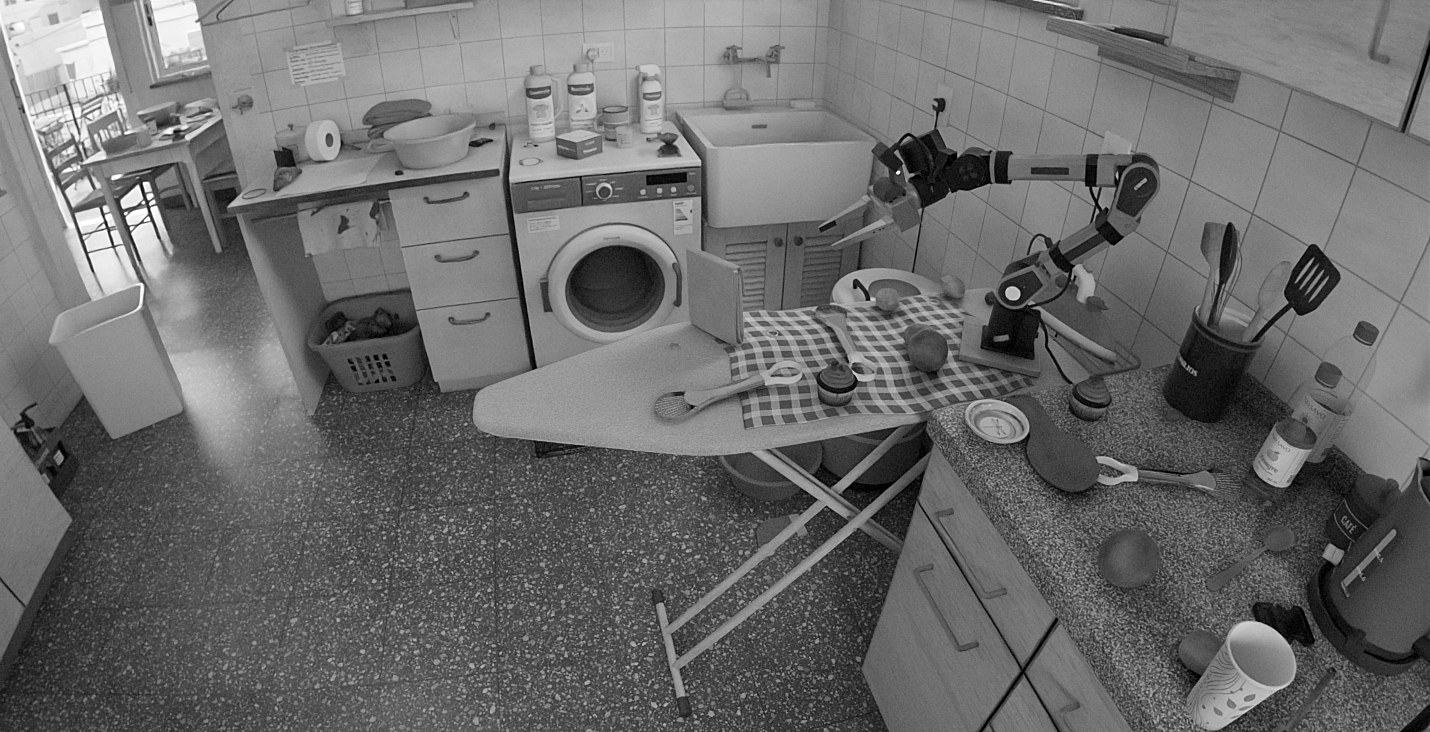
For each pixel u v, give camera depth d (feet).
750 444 3.236
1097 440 2.997
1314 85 1.746
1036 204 4.926
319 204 7.827
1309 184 2.656
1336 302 2.601
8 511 4.488
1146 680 1.932
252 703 4.465
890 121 7.021
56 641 4.546
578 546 6.125
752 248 7.821
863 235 3.578
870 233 3.568
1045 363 3.792
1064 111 4.415
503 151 7.196
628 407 3.442
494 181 6.578
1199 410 3.058
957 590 3.217
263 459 6.903
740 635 5.347
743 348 3.894
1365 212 2.370
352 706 4.583
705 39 7.904
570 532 6.265
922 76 6.223
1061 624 2.400
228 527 6.017
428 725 4.527
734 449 3.226
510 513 6.441
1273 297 2.600
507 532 6.234
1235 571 2.253
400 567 5.801
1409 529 1.683
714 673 5.044
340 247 6.732
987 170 3.385
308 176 6.478
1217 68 2.872
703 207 7.588
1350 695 1.723
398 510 6.398
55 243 7.046
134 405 7.023
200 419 7.436
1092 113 4.143
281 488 6.544
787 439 3.274
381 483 6.703
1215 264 2.919
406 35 7.010
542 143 7.412
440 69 7.339
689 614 5.193
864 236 3.581
